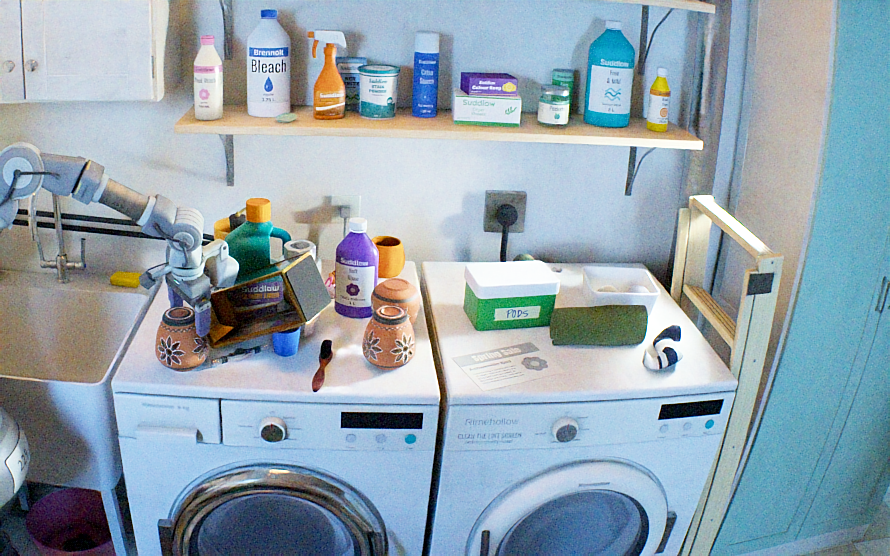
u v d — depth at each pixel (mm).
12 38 1806
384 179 2201
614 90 1932
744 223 2055
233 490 1560
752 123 2007
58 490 2569
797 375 1801
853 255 1688
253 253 1754
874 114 1569
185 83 2135
